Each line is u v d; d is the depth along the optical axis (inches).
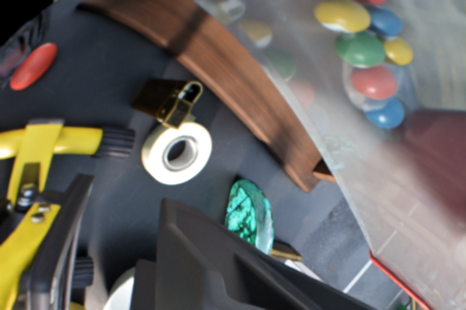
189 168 9.03
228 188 11.76
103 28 3.15
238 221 11.99
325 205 17.14
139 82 5.99
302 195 15.16
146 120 7.28
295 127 10.51
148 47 5.03
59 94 4.29
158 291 2.48
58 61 3.10
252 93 8.16
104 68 4.71
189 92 5.42
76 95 4.81
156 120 7.51
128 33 4.04
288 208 15.21
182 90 4.92
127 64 5.14
